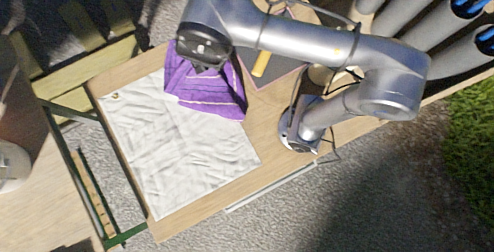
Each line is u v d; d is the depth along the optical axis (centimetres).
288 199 156.4
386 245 153.6
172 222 85.0
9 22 168.8
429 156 159.4
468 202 156.4
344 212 155.6
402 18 142.0
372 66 41.5
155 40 167.6
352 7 166.2
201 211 85.4
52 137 80.1
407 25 158.2
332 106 57.0
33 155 79.5
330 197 156.6
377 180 157.7
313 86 90.2
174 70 90.3
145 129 88.4
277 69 90.6
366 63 38.8
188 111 89.1
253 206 155.9
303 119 73.2
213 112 86.6
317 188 157.2
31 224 77.3
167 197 85.8
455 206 156.1
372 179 157.8
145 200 85.8
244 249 153.2
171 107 89.2
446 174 158.2
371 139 160.5
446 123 161.6
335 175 158.0
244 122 88.7
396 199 156.5
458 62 124.0
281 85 90.2
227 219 155.1
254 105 89.4
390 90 40.3
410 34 140.7
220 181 86.4
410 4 132.6
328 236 154.1
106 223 154.4
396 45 38.9
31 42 167.4
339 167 158.6
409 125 161.5
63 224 77.3
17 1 170.4
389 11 144.8
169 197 85.8
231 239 153.8
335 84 90.2
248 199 92.5
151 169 86.9
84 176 157.5
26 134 80.2
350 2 166.6
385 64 39.6
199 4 39.3
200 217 85.2
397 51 38.9
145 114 89.0
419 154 159.5
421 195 156.8
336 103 55.3
